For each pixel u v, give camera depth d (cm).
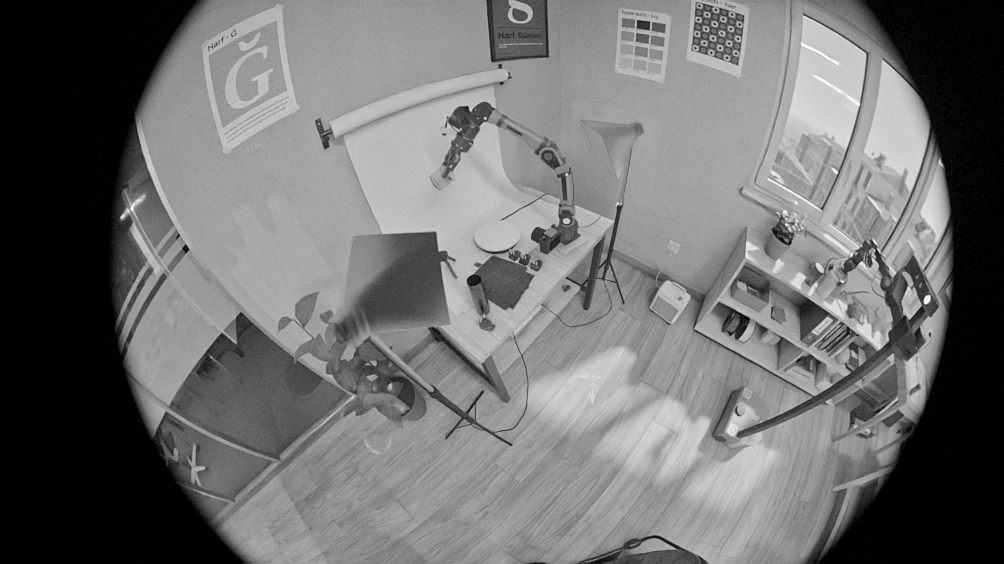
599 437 116.0
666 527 69.2
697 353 145.0
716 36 72.6
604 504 87.1
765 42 56.3
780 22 42.4
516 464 107.5
